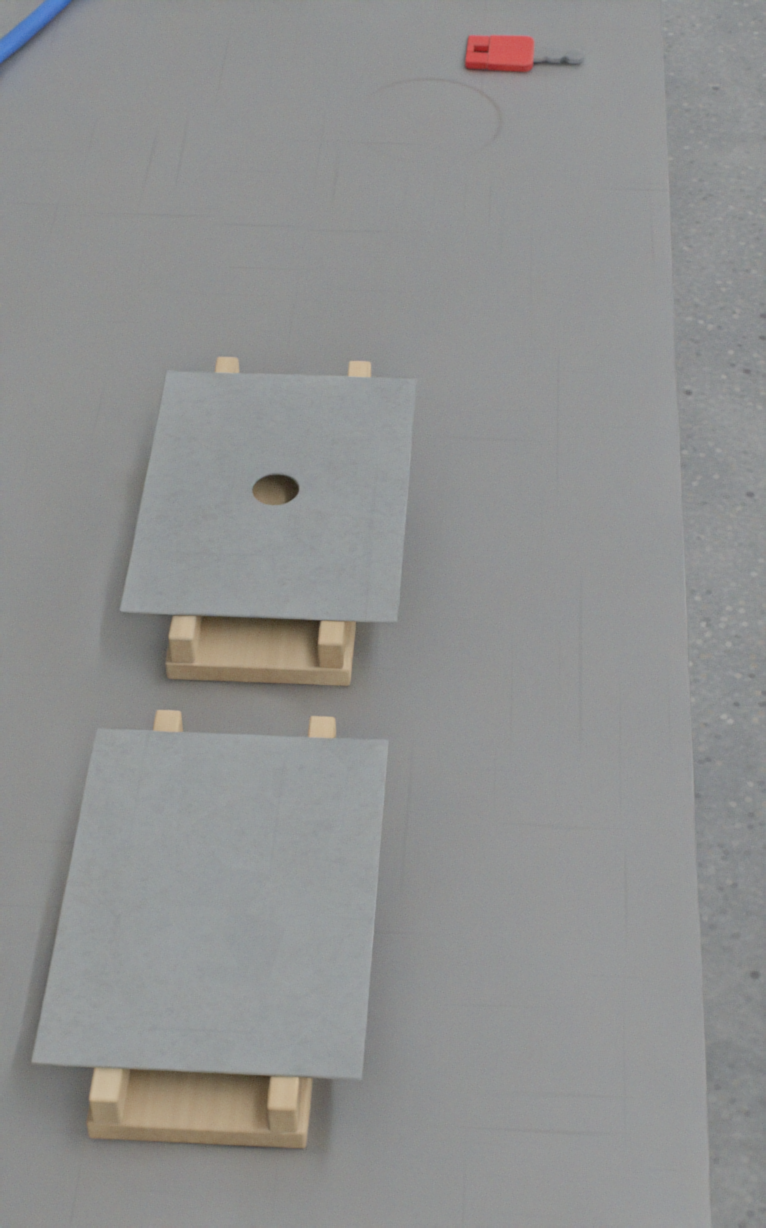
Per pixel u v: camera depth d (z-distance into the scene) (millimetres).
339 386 824
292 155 959
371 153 959
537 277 900
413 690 751
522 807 716
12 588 785
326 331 879
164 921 662
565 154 957
